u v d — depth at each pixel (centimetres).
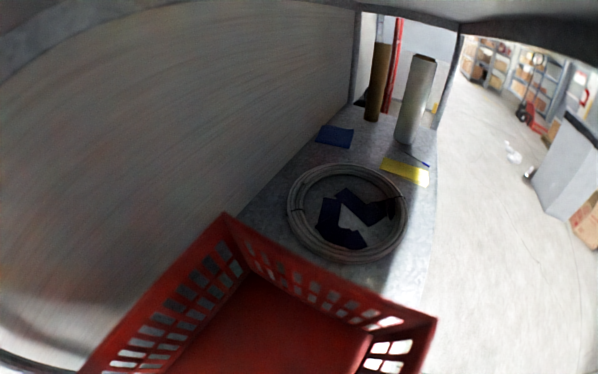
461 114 175.2
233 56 42.0
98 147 23.5
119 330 16.5
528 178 100.2
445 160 116.1
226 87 44.6
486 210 84.0
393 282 44.3
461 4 25.8
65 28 8.5
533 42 11.8
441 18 60.6
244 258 42.8
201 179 48.7
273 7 44.2
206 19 31.1
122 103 24.9
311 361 31.8
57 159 16.9
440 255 70.3
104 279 28.1
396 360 19.7
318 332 36.7
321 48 76.2
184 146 40.7
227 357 31.8
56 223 17.9
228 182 58.8
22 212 11.4
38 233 14.3
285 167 76.9
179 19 26.4
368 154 81.9
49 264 16.0
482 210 84.4
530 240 63.8
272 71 56.7
